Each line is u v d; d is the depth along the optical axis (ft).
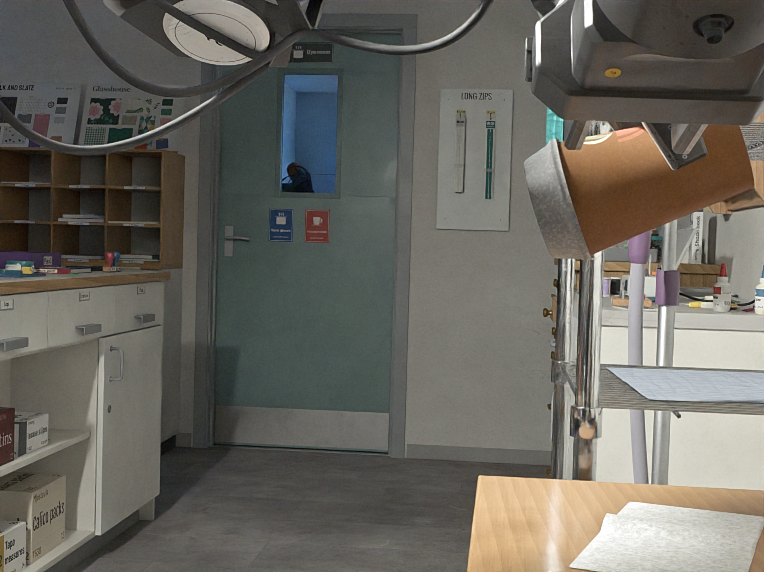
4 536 9.235
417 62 16.856
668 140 1.994
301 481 15.201
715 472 6.832
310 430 17.522
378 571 11.094
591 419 3.428
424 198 16.918
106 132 17.180
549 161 2.088
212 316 17.525
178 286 17.186
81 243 17.538
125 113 17.241
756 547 2.578
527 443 16.868
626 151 2.054
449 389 16.979
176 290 17.088
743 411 3.455
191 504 13.689
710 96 1.663
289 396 17.546
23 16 17.563
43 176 17.572
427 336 16.989
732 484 6.822
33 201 17.606
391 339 17.321
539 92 1.736
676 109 1.694
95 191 17.480
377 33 17.071
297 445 17.559
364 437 17.424
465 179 16.769
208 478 15.221
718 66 1.594
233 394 17.652
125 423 11.620
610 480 6.909
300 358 17.503
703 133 2.030
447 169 16.796
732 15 1.381
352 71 17.241
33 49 17.563
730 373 4.528
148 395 12.348
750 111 1.689
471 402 16.946
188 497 14.058
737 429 6.807
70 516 11.020
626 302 7.425
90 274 10.789
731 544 2.568
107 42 17.417
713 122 1.724
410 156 16.881
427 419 17.036
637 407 3.491
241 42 2.616
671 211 2.070
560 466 4.879
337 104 17.278
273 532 12.476
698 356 6.819
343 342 17.412
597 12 1.568
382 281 17.305
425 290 16.967
